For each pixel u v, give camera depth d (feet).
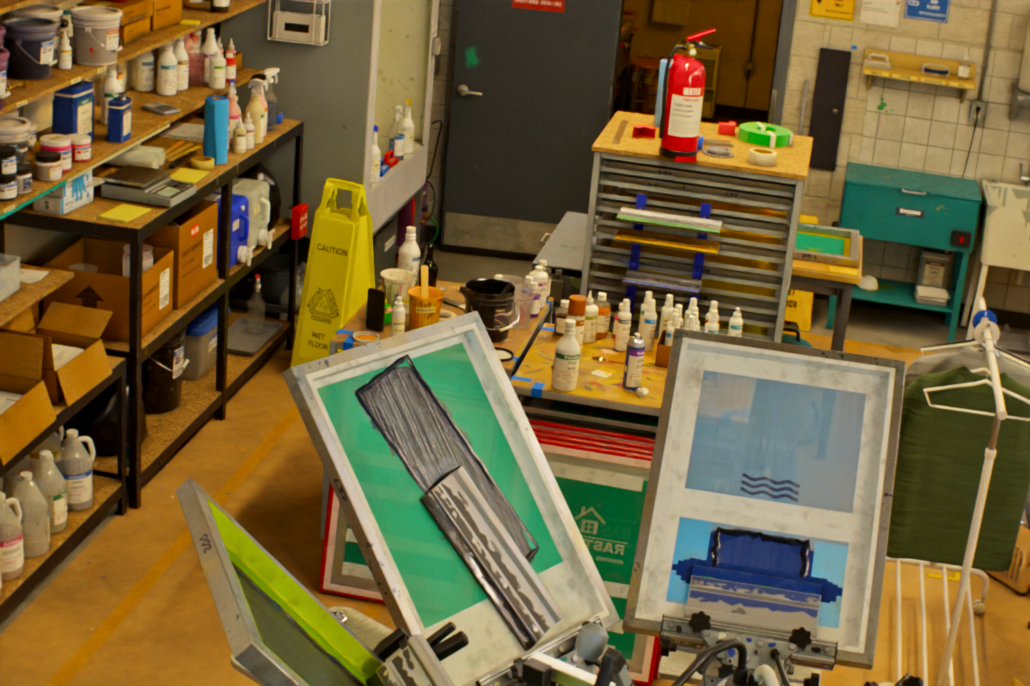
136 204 21.474
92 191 21.408
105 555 20.565
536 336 22.232
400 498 11.771
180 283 22.589
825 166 31.729
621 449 18.823
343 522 20.062
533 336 20.928
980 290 30.099
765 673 10.433
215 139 23.415
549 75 31.976
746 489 13.215
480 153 32.621
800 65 31.297
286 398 25.742
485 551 11.988
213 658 18.592
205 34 27.204
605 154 21.967
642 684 18.832
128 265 22.120
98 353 20.206
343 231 25.884
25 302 19.444
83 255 22.497
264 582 10.111
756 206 23.198
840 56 31.004
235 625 8.415
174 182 21.991
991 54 30.489
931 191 29.817
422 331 12.374
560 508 12.585
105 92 22.157
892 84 31.047
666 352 20.030
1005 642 20.427
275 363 27.046
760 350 13.640
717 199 21.948
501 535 12.112
